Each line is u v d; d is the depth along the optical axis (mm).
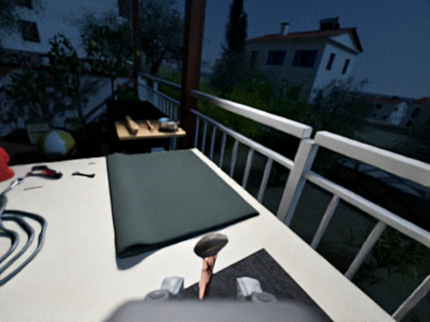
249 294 99
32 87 2358
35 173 597
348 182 2178
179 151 888
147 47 5909
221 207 548
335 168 2285
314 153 611
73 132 2506
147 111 1311
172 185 625
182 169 732
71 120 2584
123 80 2856
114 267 361
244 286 108
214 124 1087
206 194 601
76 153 2298
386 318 334
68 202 506
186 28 1186
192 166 763
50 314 285
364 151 466
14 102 2388
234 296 335
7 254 354
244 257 409
